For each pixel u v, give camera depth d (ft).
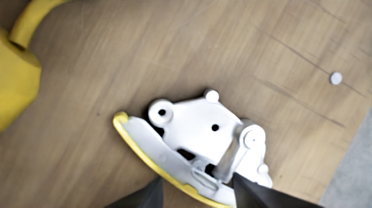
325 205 4.434
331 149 0.679
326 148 0.676
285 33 0.602
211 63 0.576
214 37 0.568
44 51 0.501
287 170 0.660
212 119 0.568
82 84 0.525
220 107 0.563
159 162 0.555
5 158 0.515
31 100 0.375
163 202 0.602
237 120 0.576
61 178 0.544
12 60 0.333
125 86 0.544
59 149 0.534
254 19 0.581
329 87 0.649
